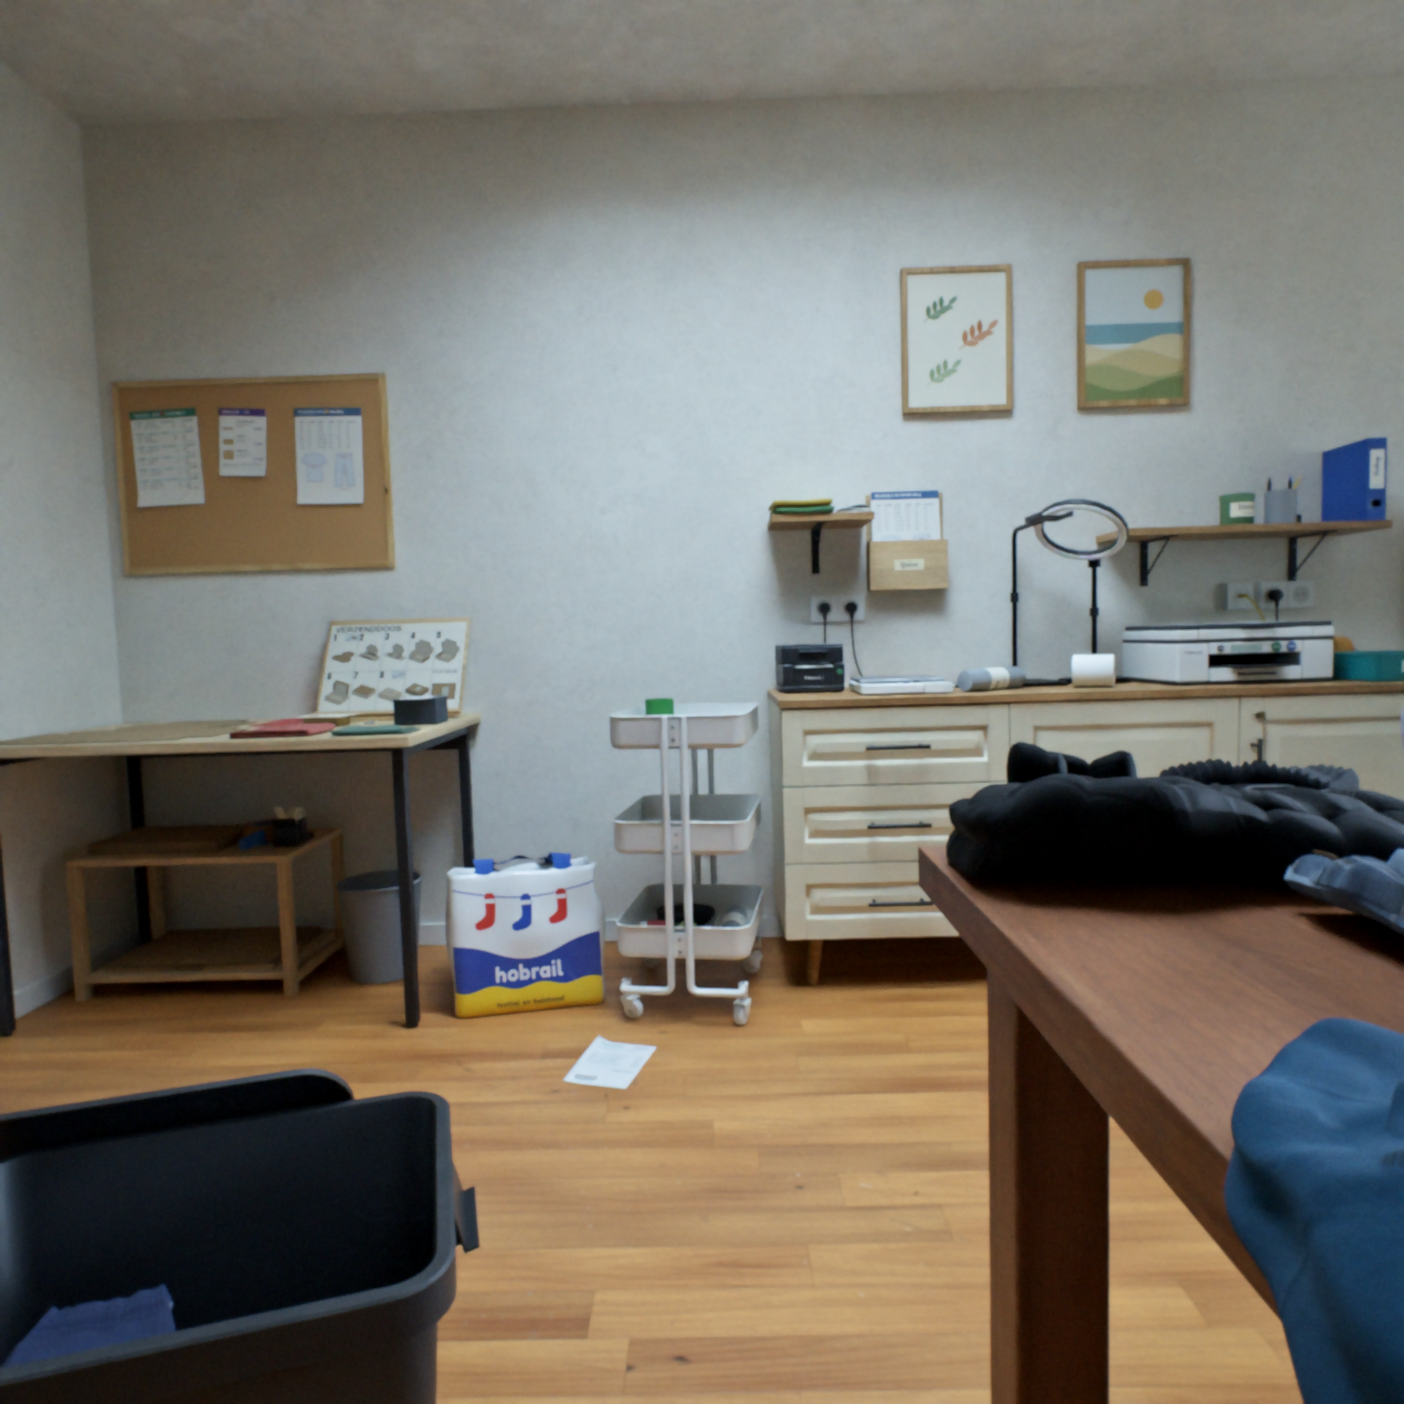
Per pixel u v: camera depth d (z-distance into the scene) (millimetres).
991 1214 846
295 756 2965
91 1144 1145
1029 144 2806
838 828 2452
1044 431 2863
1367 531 2752
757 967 2648
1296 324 2831
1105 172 2808
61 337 2735
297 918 3001
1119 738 2427
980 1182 1617
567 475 2892
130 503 2907
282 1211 1200
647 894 2700
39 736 2502
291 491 2898
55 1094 2042
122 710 2963
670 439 2881
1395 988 509
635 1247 1470
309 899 2996
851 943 2891
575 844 2971
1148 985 524
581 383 2873
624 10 2397
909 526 2864
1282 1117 312
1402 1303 218
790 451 2878
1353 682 2449
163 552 2916
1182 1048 444
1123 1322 1282
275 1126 1199
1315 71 2750
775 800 2760
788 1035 2236
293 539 2908
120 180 2851
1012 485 2875
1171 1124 394
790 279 2843
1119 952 578
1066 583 2893
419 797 2968
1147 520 2877
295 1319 837
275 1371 852
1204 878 745
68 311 2769
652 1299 1353
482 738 2952
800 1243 1468
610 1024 2331
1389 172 2797
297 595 2930
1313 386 2842
